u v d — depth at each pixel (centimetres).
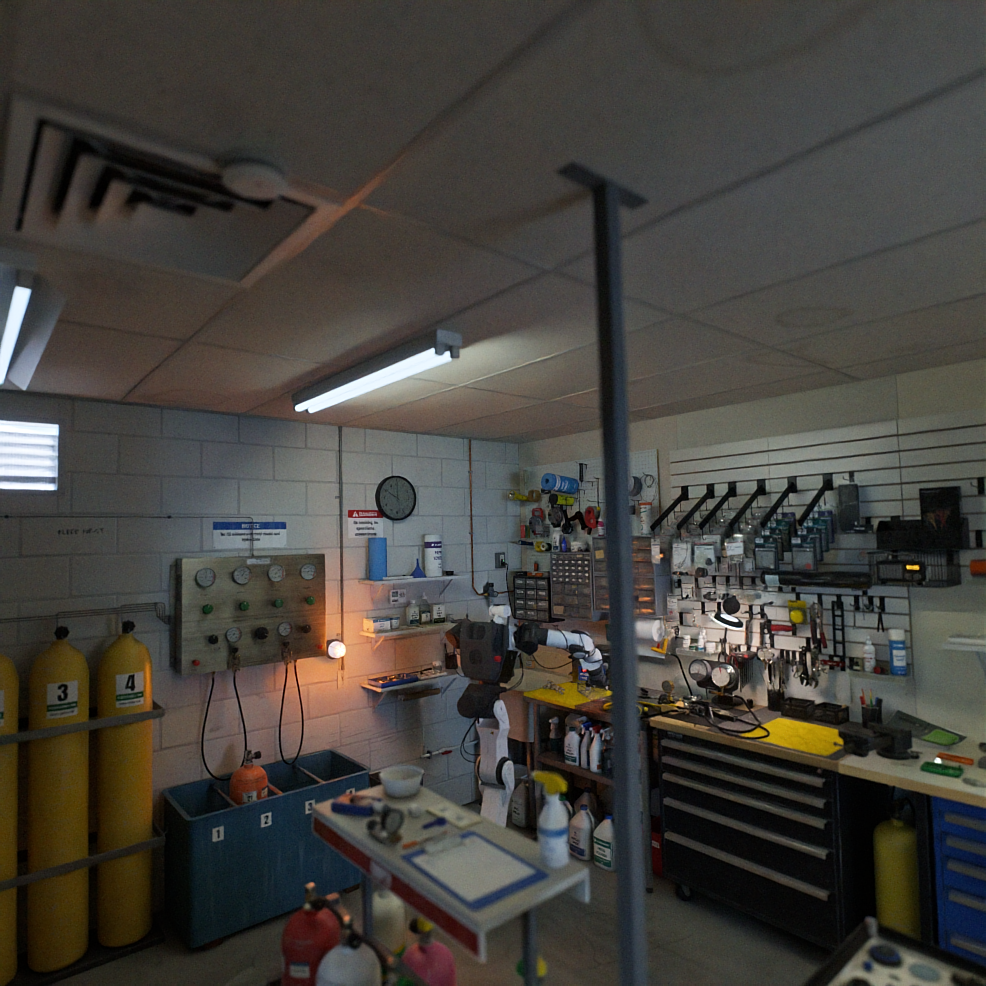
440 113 110.4
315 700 387.4
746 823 293.7
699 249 166.2
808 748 277.6
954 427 285.0
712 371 293.1
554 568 450.2
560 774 465.9
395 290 189.0
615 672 127.8
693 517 363.4
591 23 91.4
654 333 235.5
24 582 299.3
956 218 151.6
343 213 143.1
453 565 460.1
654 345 250.5
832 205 144.7
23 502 301.0
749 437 361.0
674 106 109.9
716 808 305.3
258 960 286.4
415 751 430.0
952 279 189.3
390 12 88.6
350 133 115.2
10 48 92.2
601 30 92.7
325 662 393.1
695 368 287.1
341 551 402.5
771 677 339.6
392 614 420.3
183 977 275.5
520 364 273.7
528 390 322.8
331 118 110.9
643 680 412.4
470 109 109.5
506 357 262.6
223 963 284.7
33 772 278.8
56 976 273.1
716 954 283.1
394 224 149.3
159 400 323.9
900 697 300.4
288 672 377.9
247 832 307.7
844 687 319.6
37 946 273.6
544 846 157.3
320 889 329.0
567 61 98.8
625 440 130.6
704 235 158.4
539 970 162.8
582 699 381.8
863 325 231.1
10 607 295.3
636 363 276.4
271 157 120.6
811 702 326.0
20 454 302.6
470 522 472.4
